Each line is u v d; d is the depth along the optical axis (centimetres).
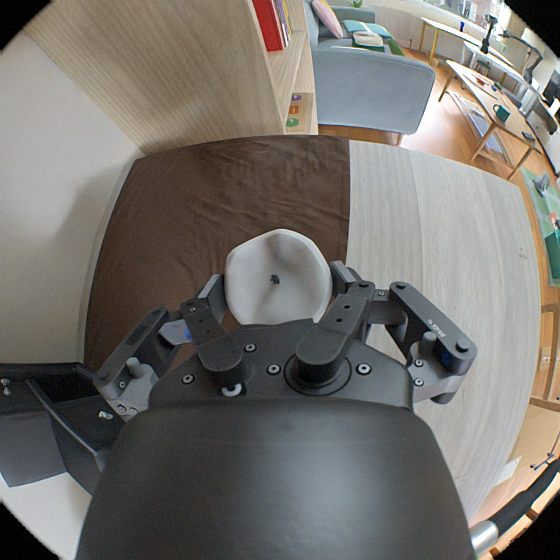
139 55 13.6
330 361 5.1
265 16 27.7
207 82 20.4
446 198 19.4
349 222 20.9
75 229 24.5
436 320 6.7
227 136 31.4
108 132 25.3
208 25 11.5
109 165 28.2
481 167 94.0
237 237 22.7
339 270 12.5
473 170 19.2
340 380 5.4
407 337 8.1
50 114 12.6
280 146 24.6
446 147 101.9
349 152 22.7
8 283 13.0
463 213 18.6
